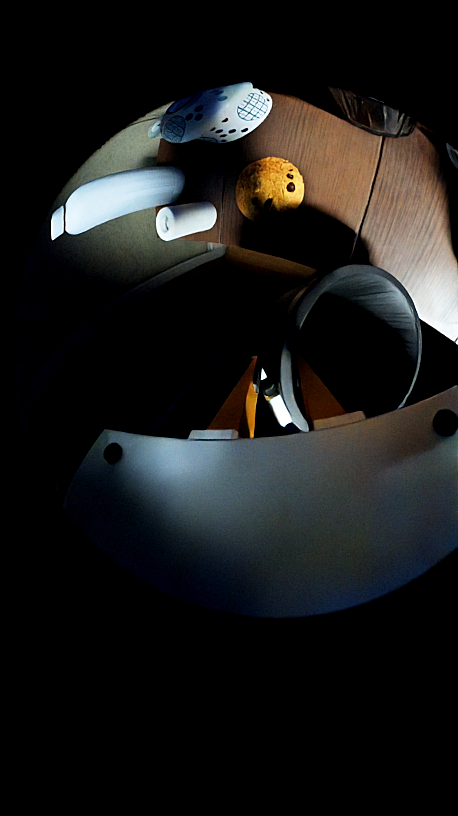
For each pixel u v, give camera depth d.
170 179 0.140
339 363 1.250
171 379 1.112
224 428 0.059
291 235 0.183
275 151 0.114
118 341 0.604
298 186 0.132
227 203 0.180
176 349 1.048
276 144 0.107
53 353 0.275
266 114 0.066
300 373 0.090
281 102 0.053
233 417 0.065
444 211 0.083
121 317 0.580
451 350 0.754
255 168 0.126
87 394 0.482
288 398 0.099
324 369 1.354
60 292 0.255
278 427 1.905
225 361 1.798
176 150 0.125
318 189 0.134
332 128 0.073
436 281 0.135
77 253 0.264
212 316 1.294
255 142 0.109
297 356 0.112
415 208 0.101
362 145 0.078
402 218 0.116
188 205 0.156
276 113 0.071
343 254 0.173
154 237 0.555
